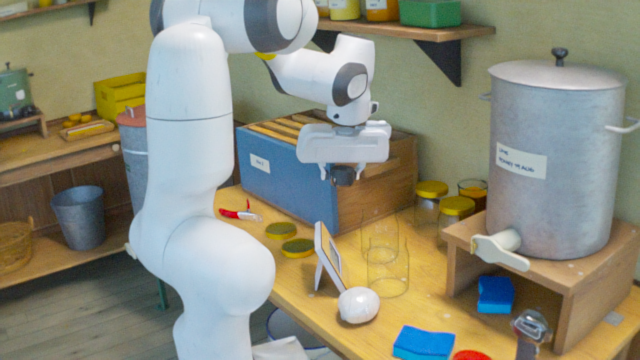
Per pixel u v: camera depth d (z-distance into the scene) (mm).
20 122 2540
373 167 1416
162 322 2503
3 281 2486
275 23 685
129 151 2070
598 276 915
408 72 1558
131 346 2333
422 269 1256
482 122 1380
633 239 982
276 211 1610
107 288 2802
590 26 1053
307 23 871
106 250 2767
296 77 1096
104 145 2608
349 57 1089
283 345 1100
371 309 1065
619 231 1006
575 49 1101
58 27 2792
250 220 1560
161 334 2414
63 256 2722
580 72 892
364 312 1060
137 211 2176
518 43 1225
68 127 2802
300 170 1470
